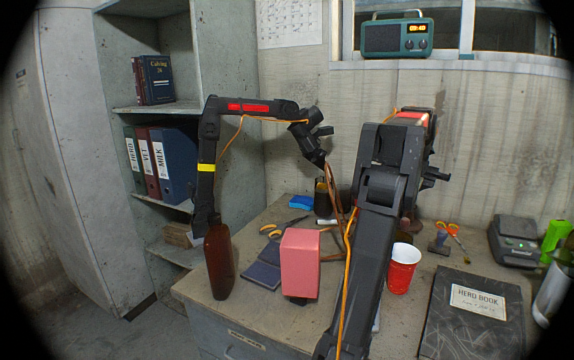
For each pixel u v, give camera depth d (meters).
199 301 0.619
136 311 1.414
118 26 1.053
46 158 1.051
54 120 0.950
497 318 0.486
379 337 0.512
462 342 0.450
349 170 1.024
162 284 1.467
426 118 0.446
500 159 0.774
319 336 0.523
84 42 1.001
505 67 0.688
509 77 0.695
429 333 0.478
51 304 1.440
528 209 0.774
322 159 0.904
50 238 1.468
